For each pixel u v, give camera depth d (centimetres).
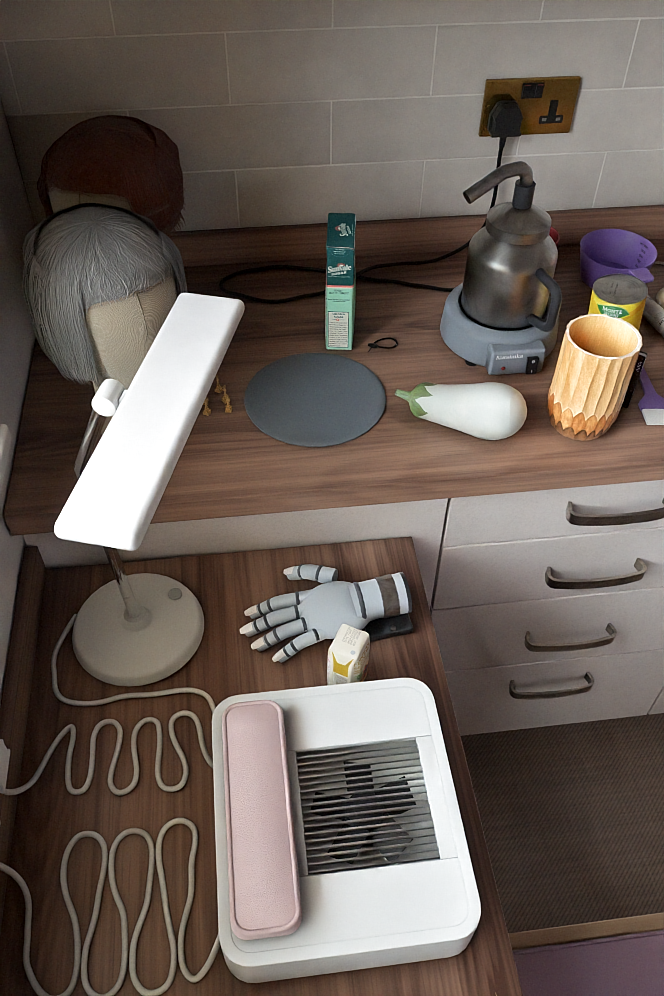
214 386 122.4
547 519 123.9
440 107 129.4
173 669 105.9
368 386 122.2
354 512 117.5
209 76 122.0
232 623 111.8
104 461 73.4
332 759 91.5
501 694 161.5
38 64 118.1
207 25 117.1
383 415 118.5
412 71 125.0
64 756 99.2
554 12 121.3
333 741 92.8
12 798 93.9
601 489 120.3
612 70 128.4
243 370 124.9
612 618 146.2
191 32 117.5
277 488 109.0
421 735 93.4
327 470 111.3
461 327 122.8
